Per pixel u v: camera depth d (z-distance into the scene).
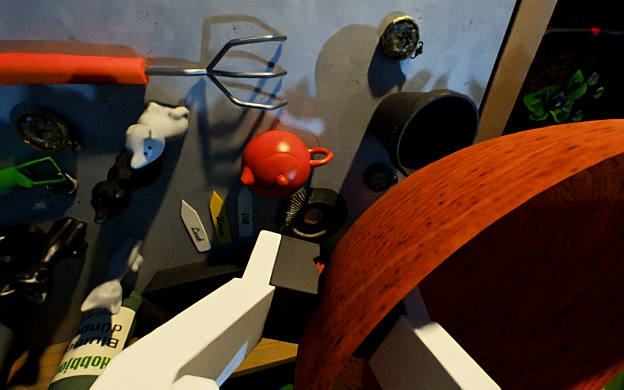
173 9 0.256
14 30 0.236
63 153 0.301
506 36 0.411
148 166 0.298
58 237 0.317
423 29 0.323
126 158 0.294
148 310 0.475
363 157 0.406
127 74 0.254
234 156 0.354
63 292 0.408
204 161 0.347
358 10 0.294
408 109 0.280
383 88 0.352
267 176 0.307
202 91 0.301
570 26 0.497
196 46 0.276
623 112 0.664
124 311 0.404
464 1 0.317
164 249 0.410
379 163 0.419
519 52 0.426
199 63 0.285
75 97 0.275
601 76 0.584
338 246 0.060
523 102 0.562
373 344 0.055
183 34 0.268
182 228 0.397
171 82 0.289
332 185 0.421
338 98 0.345
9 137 0.280
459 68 0.363
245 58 0.293
